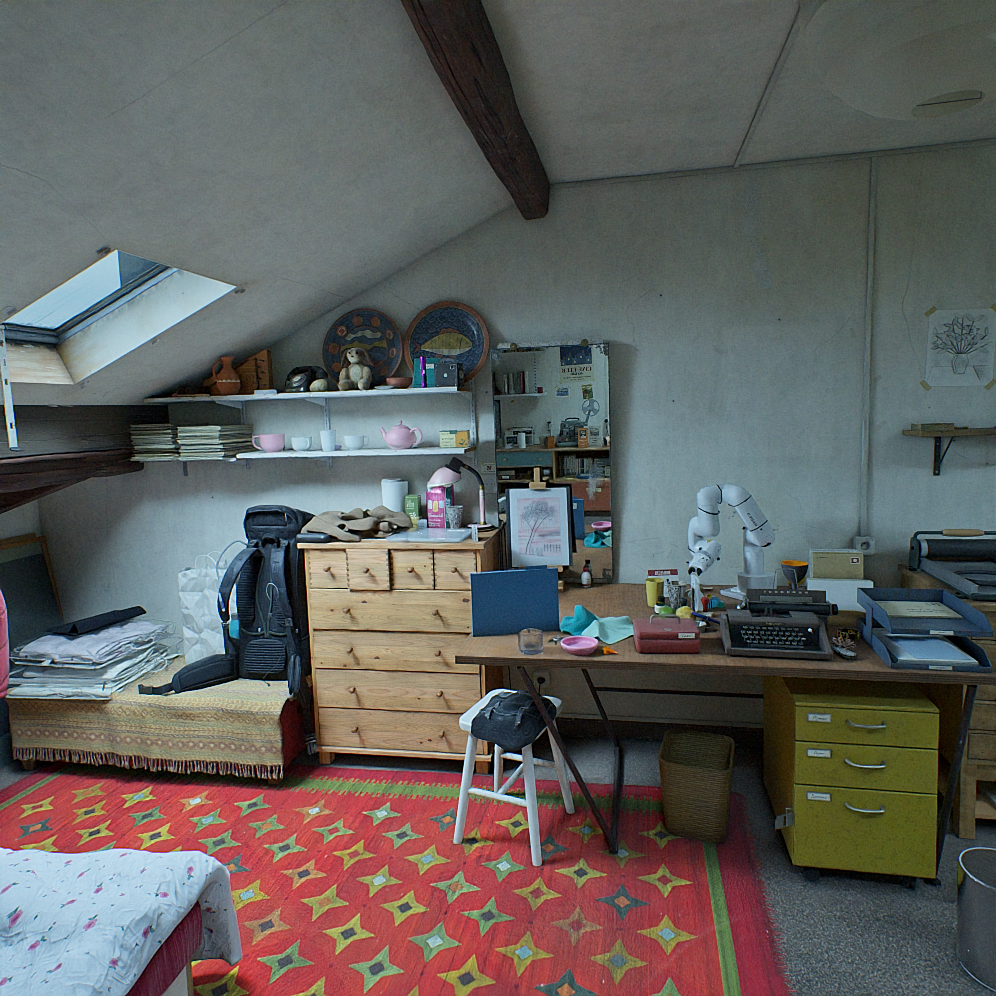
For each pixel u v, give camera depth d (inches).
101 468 127.77
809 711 84.22
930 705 82.60
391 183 91.48
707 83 83.57
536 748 124.36
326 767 120.00
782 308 113.93
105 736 117.57
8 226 64.97
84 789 116.25
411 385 126.84
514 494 120.34
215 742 114.03
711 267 115.18
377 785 113.66
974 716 94.19
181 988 69.91
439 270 123.49
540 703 90.27
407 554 113.56
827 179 110.62
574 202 117.98
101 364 104.70
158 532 139.86
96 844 101.13
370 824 103.02
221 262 90.43
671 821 97.81
